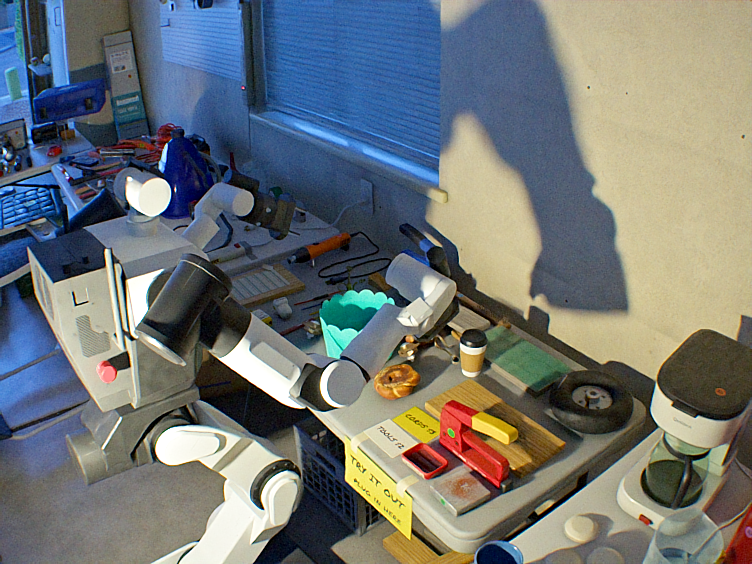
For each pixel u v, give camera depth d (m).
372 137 2.247
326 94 2.402
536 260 1.720
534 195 1.653
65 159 3.236
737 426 0.999
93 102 3.366
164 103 3.874
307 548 2.008
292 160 2.675
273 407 2.644
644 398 1.535
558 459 1.326
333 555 1.983
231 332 0.986
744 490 1.182
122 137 4.176
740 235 1.187
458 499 1.218
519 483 1.272
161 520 2.087
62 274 0.971
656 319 1.441
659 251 1.380
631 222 1.423
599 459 1.352
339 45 2.229
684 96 1.196
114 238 1.104
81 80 4.104
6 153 3.296
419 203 2.065
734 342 1.131
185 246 1.084
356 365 1.091
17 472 2.226
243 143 3.032
